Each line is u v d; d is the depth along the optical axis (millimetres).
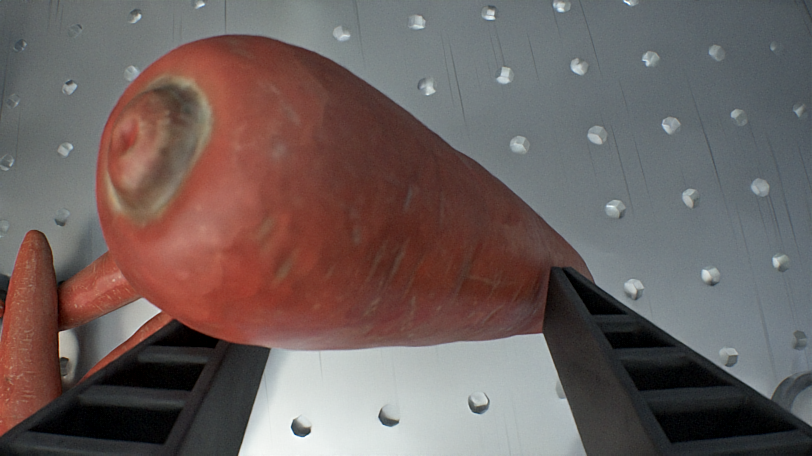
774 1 375
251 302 58
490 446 312
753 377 313
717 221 337
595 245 337
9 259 353
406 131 70
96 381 70
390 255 67
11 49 396
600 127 356
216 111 56
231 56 58
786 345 316
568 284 100
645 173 347
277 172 54
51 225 357
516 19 378
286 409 322
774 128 350
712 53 377
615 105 359
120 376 74
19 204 363
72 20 398
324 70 62
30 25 400
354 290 65
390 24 381
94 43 391
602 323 88
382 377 324
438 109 363
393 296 71
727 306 324
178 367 77
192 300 58
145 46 387
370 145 62
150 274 58
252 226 54
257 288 57
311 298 62
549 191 347
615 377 73
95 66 386
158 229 56
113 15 396
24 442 57
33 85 386
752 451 59
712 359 317
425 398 320
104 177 62
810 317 319
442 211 74
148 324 307
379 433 317
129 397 67
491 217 87
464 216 78
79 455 58
